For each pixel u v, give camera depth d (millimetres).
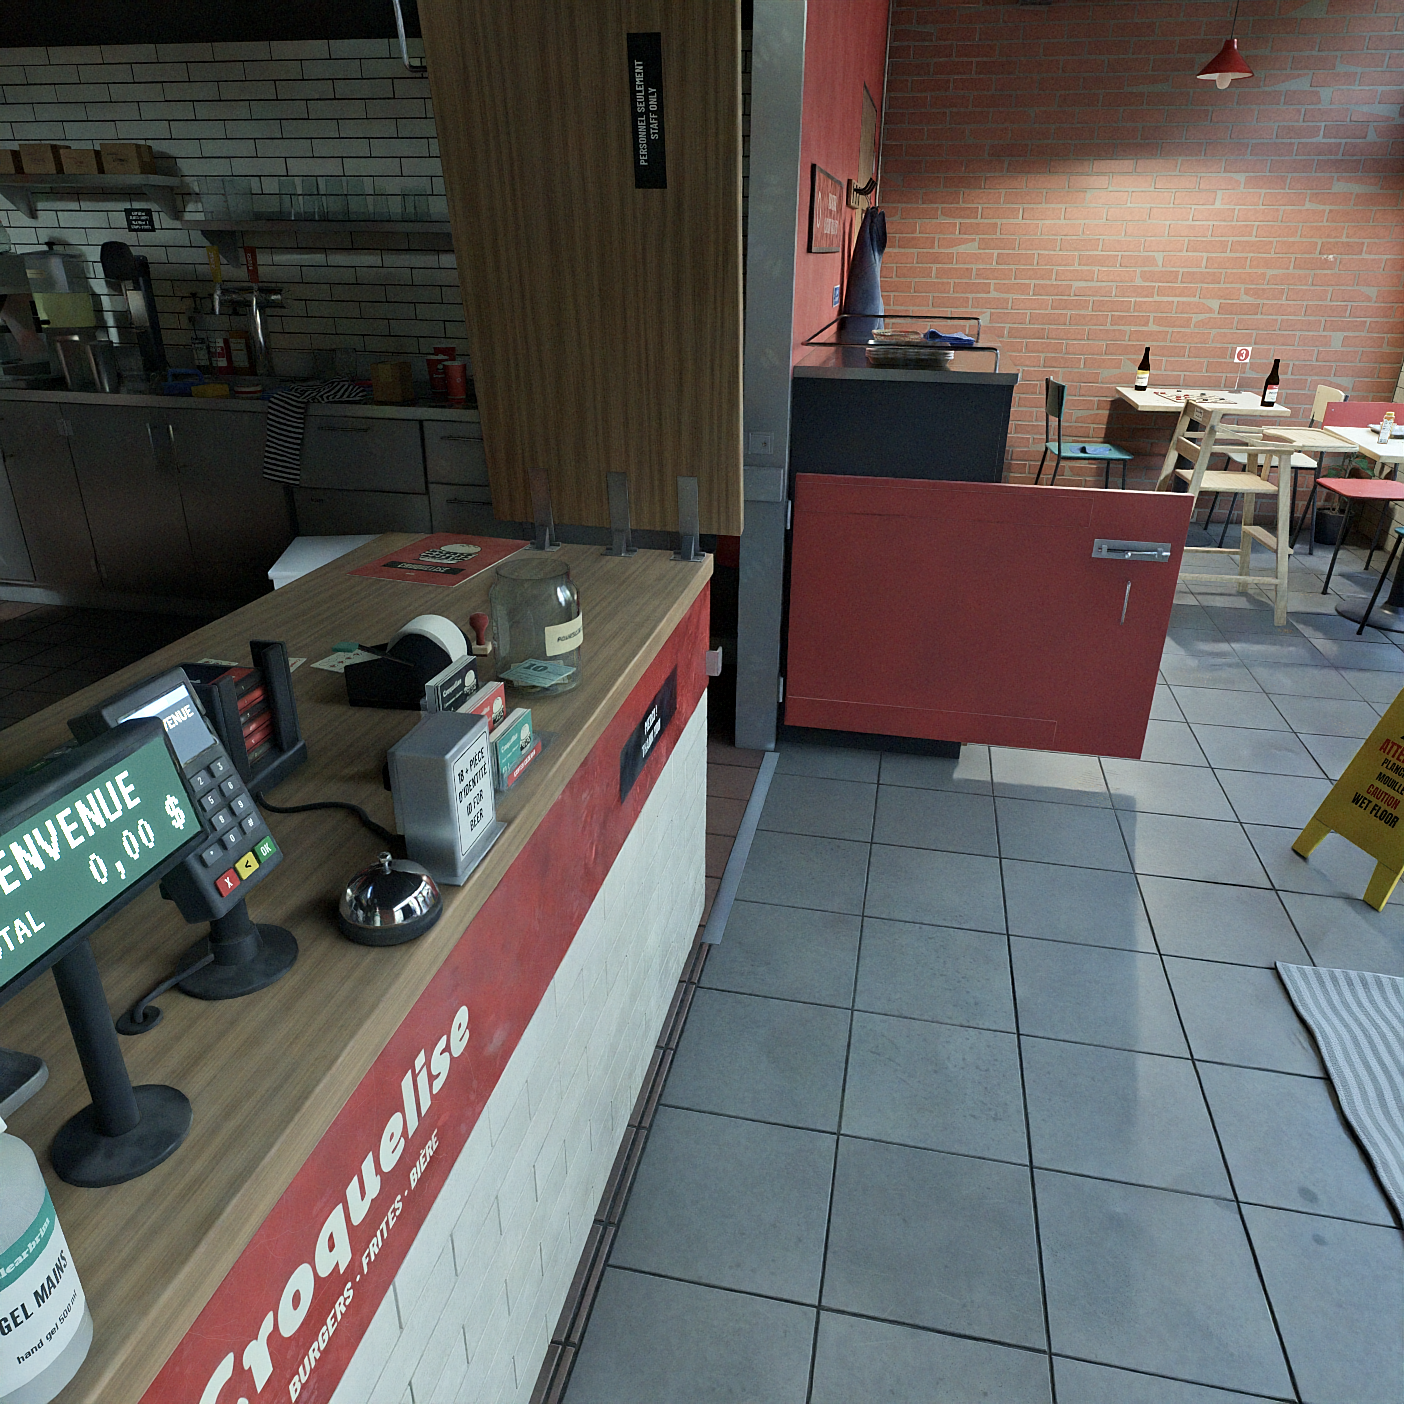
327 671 1364
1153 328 5569
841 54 3240
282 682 1063
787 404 2749
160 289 4351
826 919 2386
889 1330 1483
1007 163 5399
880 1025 2063
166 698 738
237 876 763
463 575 1757
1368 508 5643
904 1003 2124
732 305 1633
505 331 1731
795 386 2799
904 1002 2127
